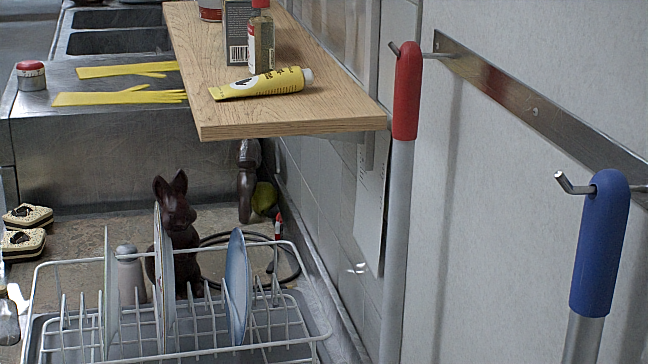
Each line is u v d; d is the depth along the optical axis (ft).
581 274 1.761
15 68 6.749
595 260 1.729
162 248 3.757
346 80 3.739
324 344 4.314
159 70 6.714
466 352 2.865
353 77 3.934
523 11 2.262
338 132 3.282
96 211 6.021
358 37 3.797
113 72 6.641
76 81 6.424
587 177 2.007
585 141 1.972
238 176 5.783
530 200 2.311
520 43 2.295
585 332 1.805
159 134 5.909
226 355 4.329
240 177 5.750
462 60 2.663
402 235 2.909
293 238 5.528
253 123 3.184
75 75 6.579
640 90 1.767
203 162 6.070
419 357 3.371
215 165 6.101
